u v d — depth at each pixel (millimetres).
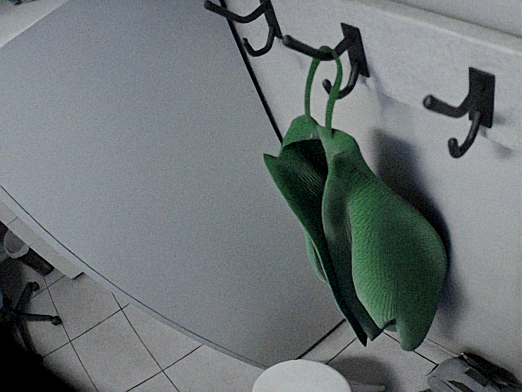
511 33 271
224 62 624
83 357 1059
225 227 703
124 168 532
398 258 465
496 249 433
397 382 961
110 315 1301
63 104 449
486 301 547
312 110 586
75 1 439
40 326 1167
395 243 447
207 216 666
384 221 409
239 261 752
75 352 1075
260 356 918
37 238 1303
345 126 537
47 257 1341
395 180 521
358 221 395
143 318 1301
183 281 654
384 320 438
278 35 480
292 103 626
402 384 949
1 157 385
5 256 1557
